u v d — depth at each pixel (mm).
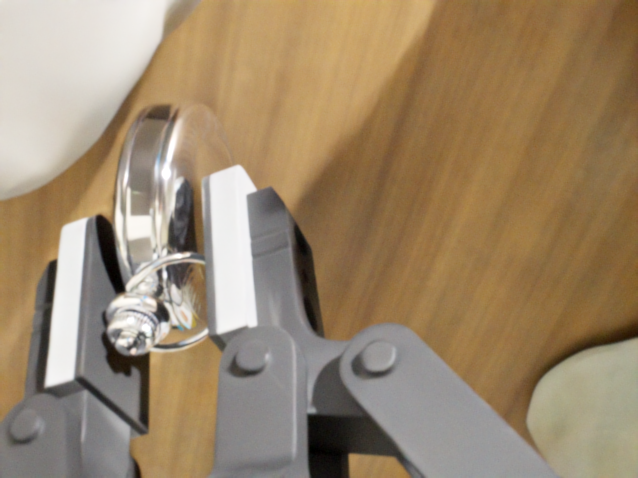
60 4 93
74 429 132
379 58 172
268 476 107
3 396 248
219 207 147
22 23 95
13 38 96
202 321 164
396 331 119
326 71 175
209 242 143
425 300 207
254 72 177
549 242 192
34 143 105
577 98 171
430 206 191
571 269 196
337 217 196
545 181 183
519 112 174
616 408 194
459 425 108
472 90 173
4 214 208
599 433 194
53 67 98
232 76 178
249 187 157
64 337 141
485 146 180
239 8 169
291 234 146
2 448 130
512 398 222
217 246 142
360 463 245
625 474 185
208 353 227
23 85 100
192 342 155
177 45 176
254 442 116
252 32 172
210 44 175
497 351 213
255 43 173
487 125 177
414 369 115
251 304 135
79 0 93
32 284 220
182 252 145
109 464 139
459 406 109
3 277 220
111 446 140
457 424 108
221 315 133
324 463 133
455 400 110
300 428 117
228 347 127
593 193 183
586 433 195
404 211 192
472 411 108
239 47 174
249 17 170
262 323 134
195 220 157
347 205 193
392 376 115
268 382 121
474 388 221
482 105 175
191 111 162
